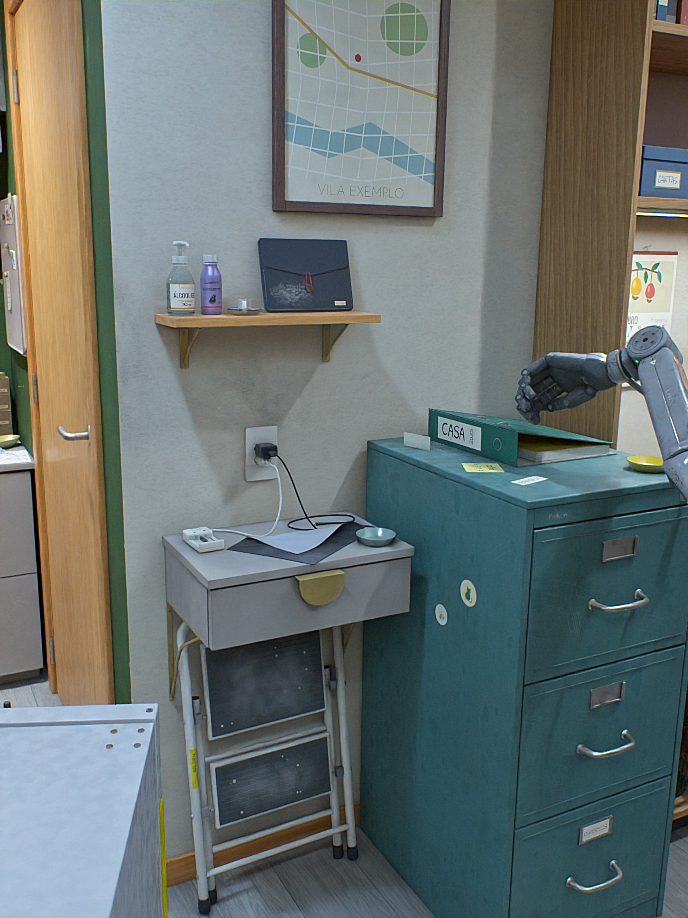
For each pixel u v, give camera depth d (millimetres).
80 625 2429
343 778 2133
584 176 2026
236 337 1869
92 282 1872
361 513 2106
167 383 1820
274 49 1765
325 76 1831
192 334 1823
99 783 1002
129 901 918
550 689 1672
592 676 1719
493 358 2194
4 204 2823
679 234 2400
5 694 2947
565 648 1668
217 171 1778
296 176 1846
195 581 1706
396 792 2081
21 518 2880
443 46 1933
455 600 1782
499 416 2240
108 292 1771
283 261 1857
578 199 2050
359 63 1860
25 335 2737
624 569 1699
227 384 1881
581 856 1814
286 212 1864
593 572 1662
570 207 2076
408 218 2003
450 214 2052
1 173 2991
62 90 1997
